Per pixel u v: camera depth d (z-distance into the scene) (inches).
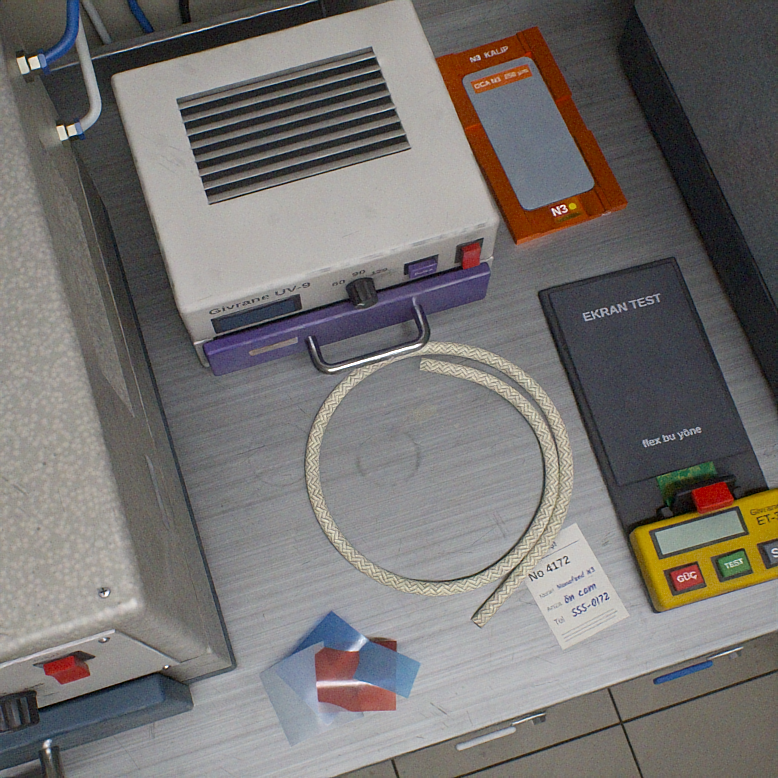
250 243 34.40
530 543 36.45
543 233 40.06
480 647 35.91
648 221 40.51
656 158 41.29
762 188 34.34
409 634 36.03
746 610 36.26
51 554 22.18
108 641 23.00
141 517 24.75
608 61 42.56
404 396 38.48
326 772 34.74
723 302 39.55
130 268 39.93
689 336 38.48
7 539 22.27
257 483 37.54
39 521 22.38
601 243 40.24
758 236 35.57
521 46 42.42
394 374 38.72
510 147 41.07
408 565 36.71
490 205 34.82
